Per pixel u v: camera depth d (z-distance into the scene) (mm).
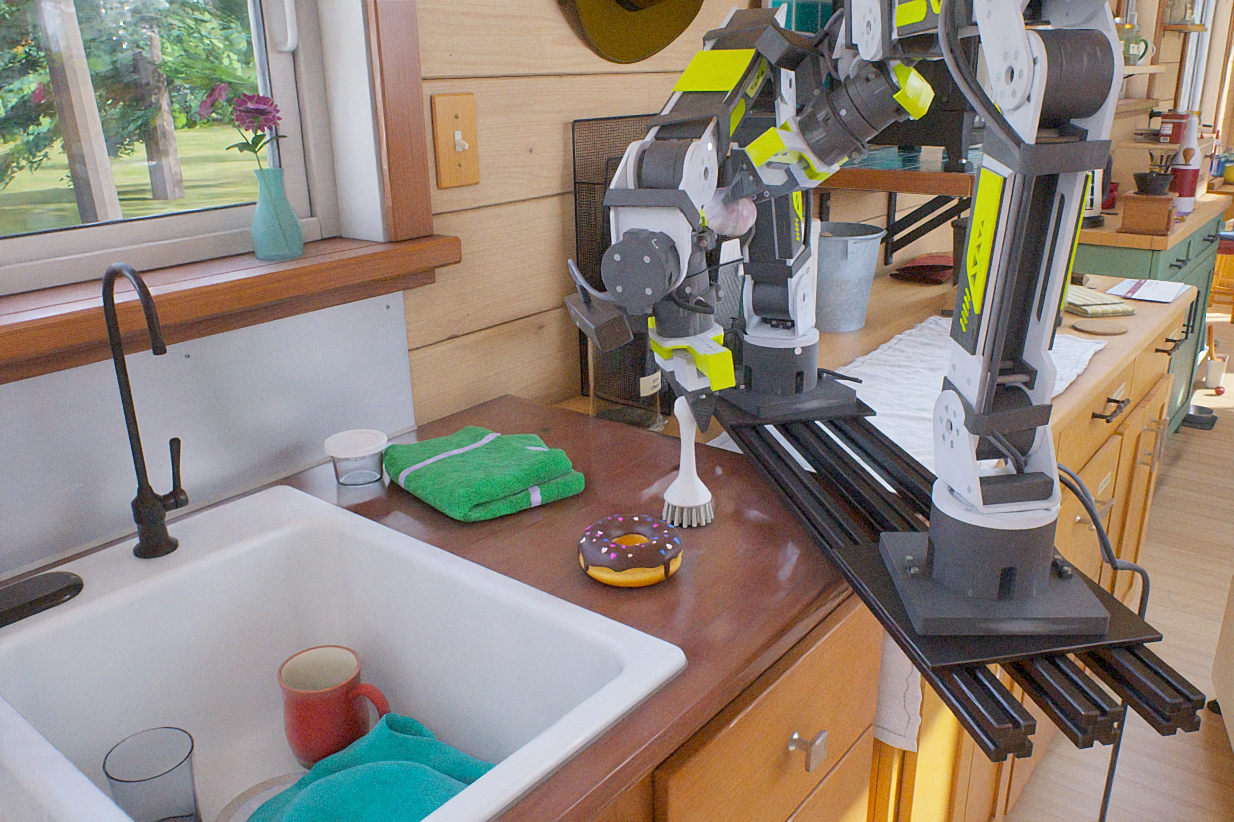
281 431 1127
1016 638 716
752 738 874
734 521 998
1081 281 2171
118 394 970
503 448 1111
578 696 817
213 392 1050
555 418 1306
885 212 2296
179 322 958
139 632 883
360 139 1166
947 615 721
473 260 1313
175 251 1077
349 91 1155
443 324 1293
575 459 1167
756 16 1009
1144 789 1898
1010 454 724
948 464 763
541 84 1346
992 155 669
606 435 1241
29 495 921
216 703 952
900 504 954
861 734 1108
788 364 1203
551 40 1345
